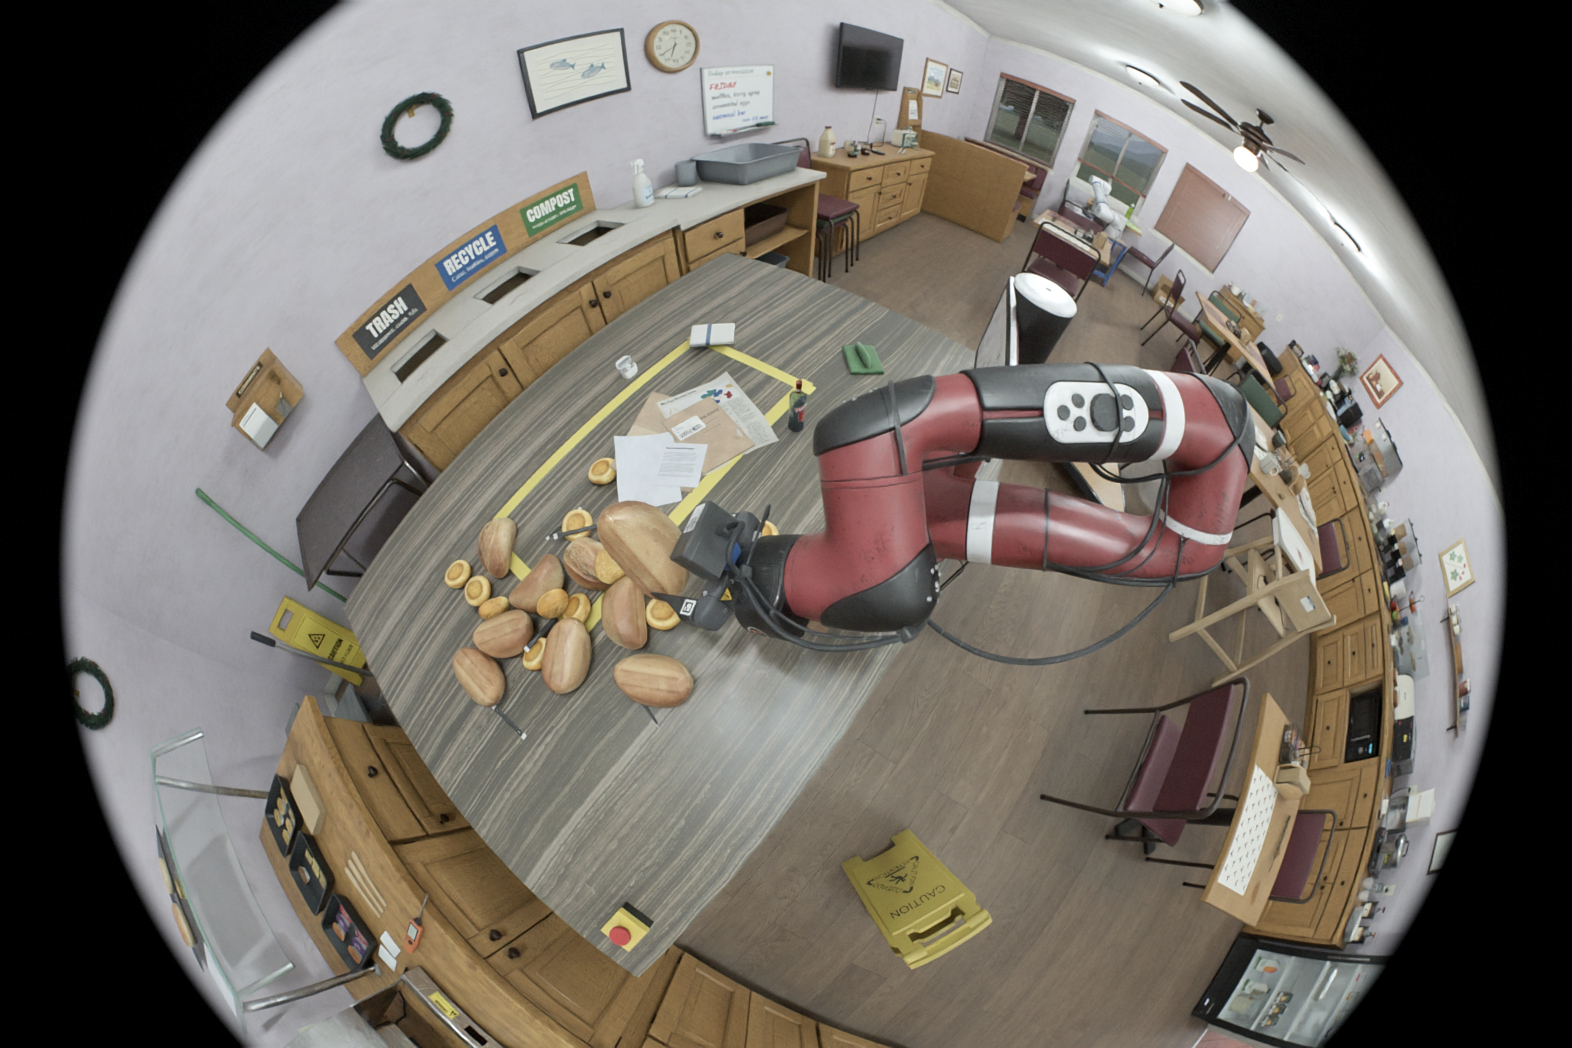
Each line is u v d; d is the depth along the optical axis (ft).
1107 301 9.348
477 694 2.198
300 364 2.121
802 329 3.813
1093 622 5.266
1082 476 5.464
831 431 0.988
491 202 3.020
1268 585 3.248
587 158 3.530
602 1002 1.881
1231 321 6.688
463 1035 0.904
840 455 0.991
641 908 1.963
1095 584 5.500
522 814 2.141
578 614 2.513
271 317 1.415
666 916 1.953
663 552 1.645
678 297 4.056
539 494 3.041
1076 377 0.836
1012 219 9.501
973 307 8.093
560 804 2.196
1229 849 1.811
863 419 0.945
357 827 1.603
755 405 3.387
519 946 1.910
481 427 3.786
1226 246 6.283
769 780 2.328
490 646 2.335
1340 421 4.735
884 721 4.784
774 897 3.944
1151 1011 2.295
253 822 1.234
